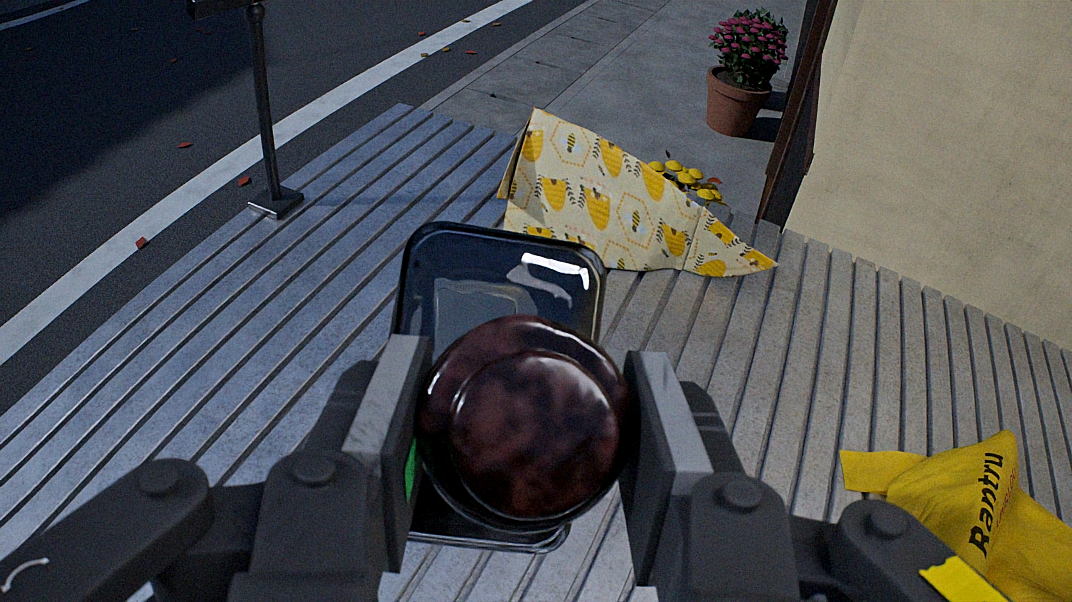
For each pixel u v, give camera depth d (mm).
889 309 862
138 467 68
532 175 831
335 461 75
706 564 63
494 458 90
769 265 815
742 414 692
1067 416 733
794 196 989
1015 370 797
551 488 91
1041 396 759
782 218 1088
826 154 917
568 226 836
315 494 69
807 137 1082
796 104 2337
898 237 940
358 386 101
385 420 86
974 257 892
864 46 792
